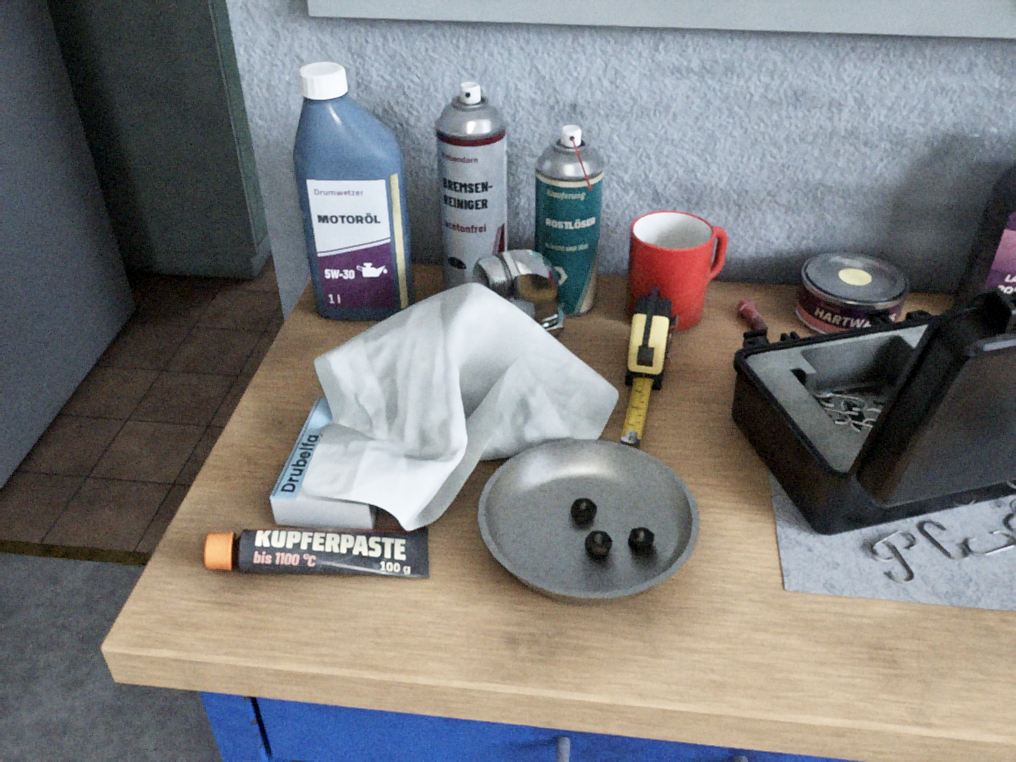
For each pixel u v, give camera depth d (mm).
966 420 547
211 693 700
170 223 2650
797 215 940
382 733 706
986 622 624
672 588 649
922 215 926
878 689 583
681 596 643
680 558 627
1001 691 582
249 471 747
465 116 812
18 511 1971
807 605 636
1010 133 867
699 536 688
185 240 2678
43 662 1667
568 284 901
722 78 867
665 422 794
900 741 568
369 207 845
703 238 898
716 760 675
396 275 892
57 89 2156
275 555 645
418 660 602
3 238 1981
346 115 807
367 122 820
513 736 687
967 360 500
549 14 831
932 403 529
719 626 623
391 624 625
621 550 665
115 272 2464
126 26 2320
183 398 2279
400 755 722
